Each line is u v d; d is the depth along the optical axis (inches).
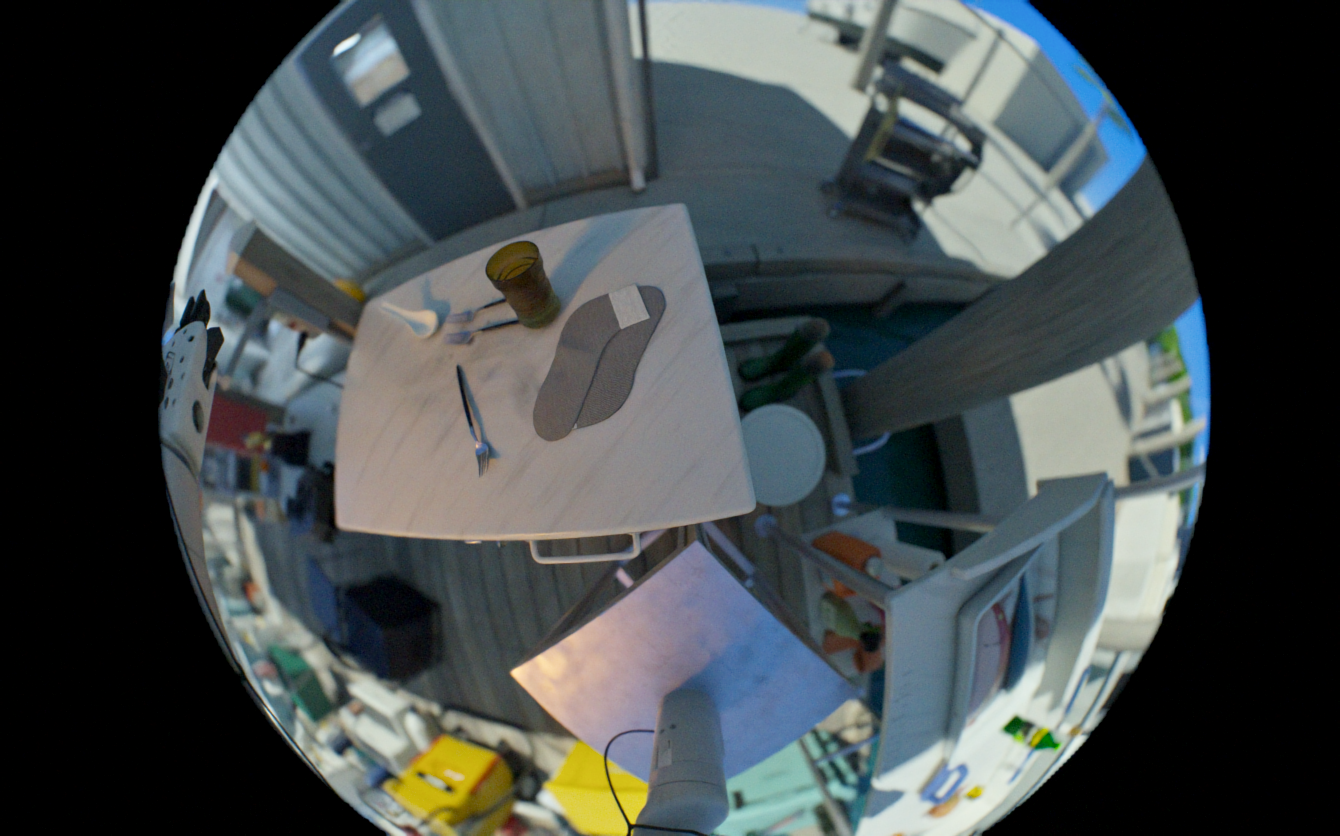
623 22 23.81
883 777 5.69
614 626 12.90
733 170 68.24
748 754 9.89
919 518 24.58
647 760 9.77
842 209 59.50
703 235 59.89
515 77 30.08
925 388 29.11
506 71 27.96
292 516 12.62
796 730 10.39
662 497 13.53
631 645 12.58
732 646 12.57
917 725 7.09
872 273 58.07
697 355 15.50
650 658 12.35
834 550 25.20
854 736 29.20
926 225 65.72
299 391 44.47
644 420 14.52
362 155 26.52
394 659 22.25
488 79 28.28
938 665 8.45
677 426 14.44
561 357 15.28
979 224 70.46
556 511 13.26
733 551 37.76
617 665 12.16
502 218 64.09
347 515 12.26
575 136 48.80
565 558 13.38
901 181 51.35
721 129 76.83
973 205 74.92
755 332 49.58
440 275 17.75
